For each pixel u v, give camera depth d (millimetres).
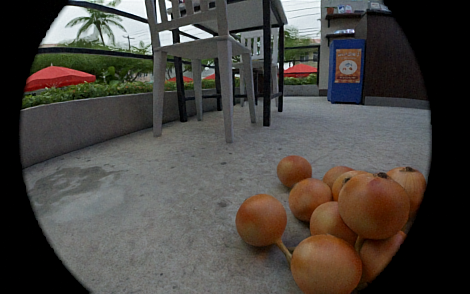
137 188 434
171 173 509
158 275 216
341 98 2027
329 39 3034
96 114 824
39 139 600
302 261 171
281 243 235
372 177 174
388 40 1635
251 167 525
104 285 192
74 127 733
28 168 544
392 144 644
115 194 407
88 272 207
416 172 216
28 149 557
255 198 256
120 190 425
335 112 1449
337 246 164
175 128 1092
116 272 215
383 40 1659
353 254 157
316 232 223
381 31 1641
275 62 1769
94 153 698
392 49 1642
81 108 755
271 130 943
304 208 274
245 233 235
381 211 148
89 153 699
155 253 251
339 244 166
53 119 648
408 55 1572
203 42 742
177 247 263
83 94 3254
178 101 1245
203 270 225
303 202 276
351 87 1952
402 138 708
